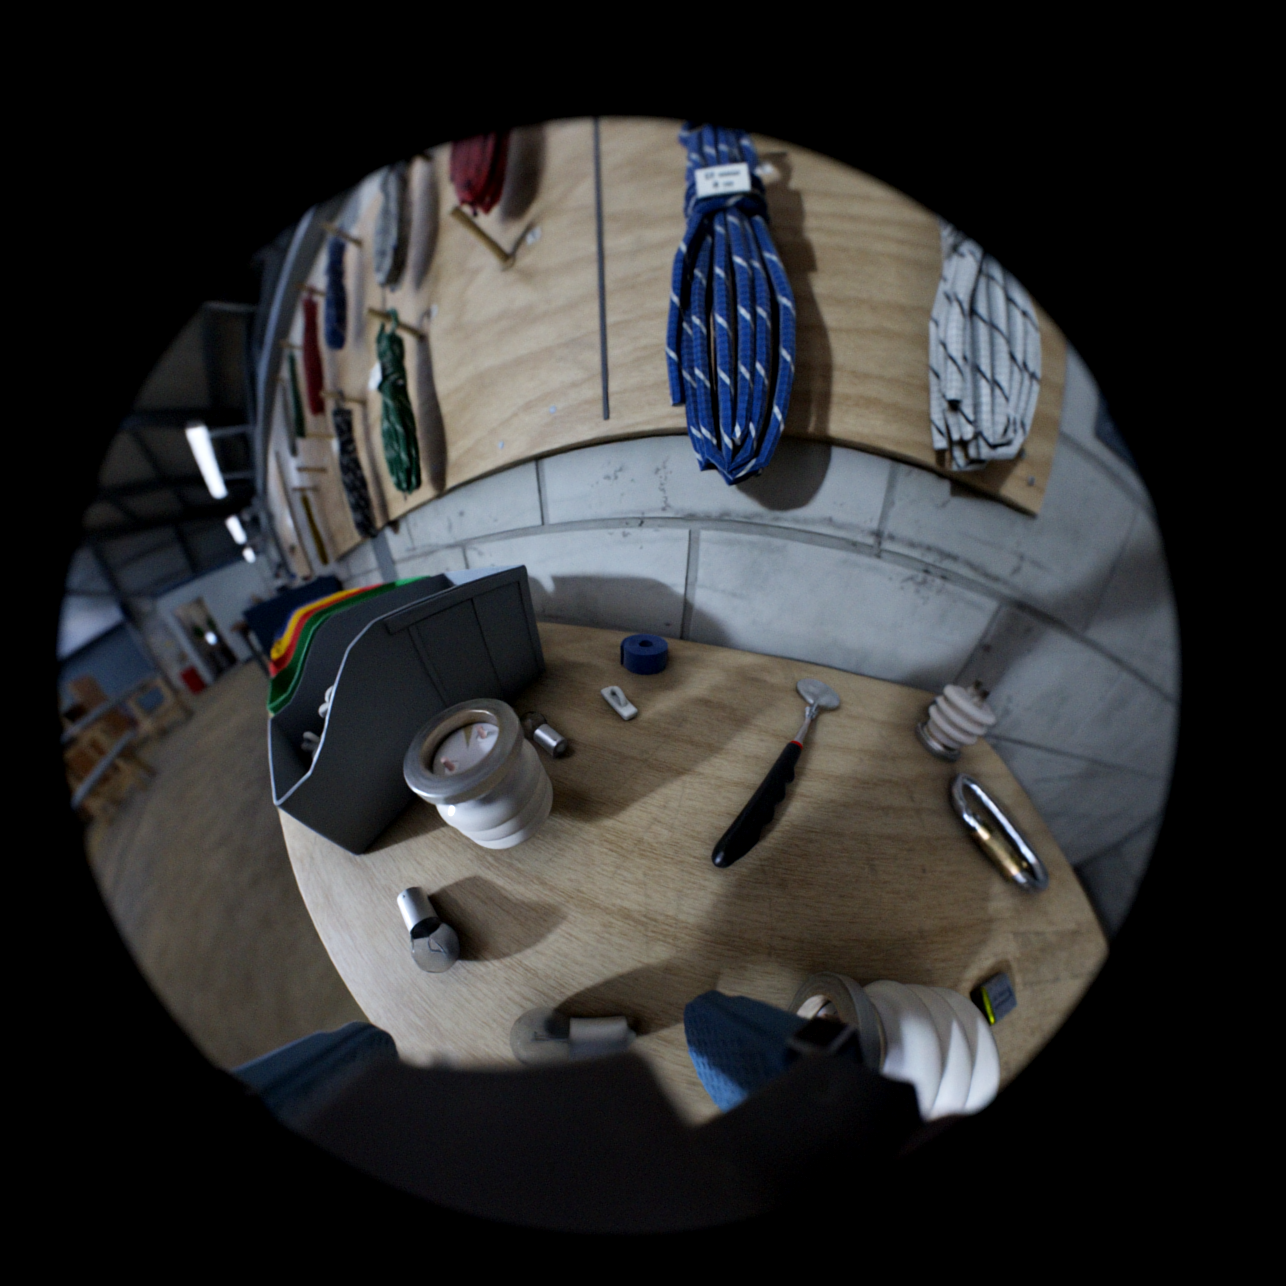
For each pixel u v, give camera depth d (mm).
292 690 132
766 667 261
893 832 92
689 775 153
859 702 199
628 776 155
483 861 105
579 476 264
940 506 117
